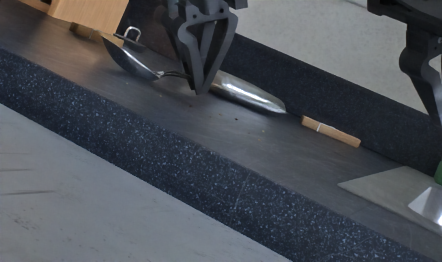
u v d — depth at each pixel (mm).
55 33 717
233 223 408
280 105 816
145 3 1116
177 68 957
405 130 974
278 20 1070
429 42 506
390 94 1006
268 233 401
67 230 266
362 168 691
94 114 443
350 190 492
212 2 587
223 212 411
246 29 1083
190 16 629
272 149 543
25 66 463
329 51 1040
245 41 1059
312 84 1021
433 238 448
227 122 592
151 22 1109
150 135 430
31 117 456
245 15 1086
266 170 433
